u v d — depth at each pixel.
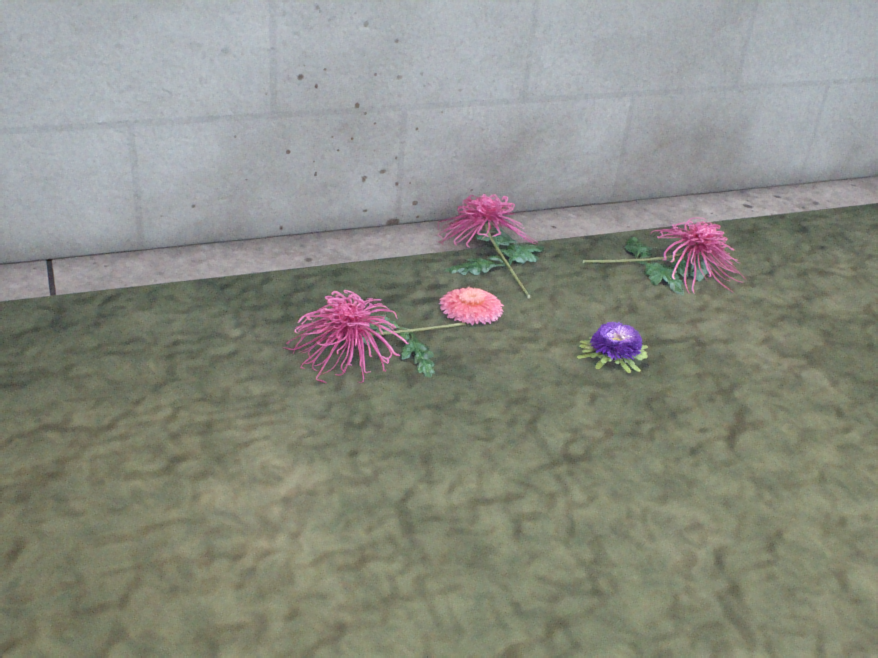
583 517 1.110
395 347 1.355
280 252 1.543
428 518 1.089
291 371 1.291
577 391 1.305
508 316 1.443
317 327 1.300
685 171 1.805
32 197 1.411
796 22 1.716
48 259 1.476
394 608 0.982
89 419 1.180
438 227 1.648
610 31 1.596
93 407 1.199
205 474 1.118
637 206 1.782
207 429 1.182
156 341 1.321
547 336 1.408
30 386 1.222
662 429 1.253
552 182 1.714
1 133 1.349
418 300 1.460
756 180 1.877
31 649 0.909
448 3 1.475
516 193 1.700
